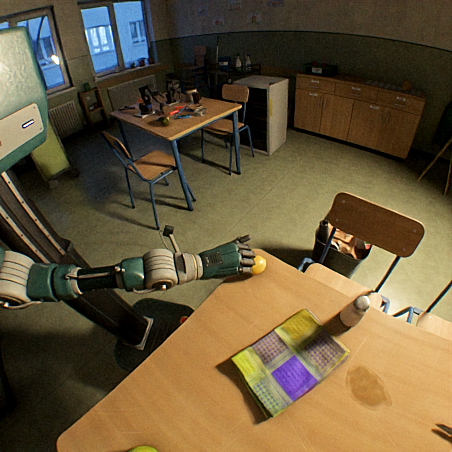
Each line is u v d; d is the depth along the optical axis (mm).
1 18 1765
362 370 368
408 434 224
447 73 1922
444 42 1784
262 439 266
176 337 455
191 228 1719
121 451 212
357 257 987
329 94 2568
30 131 277
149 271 375
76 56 2940
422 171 2227
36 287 266
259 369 390
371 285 1239
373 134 2466
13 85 228
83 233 1622
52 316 986
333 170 2342
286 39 2941
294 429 280
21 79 241
